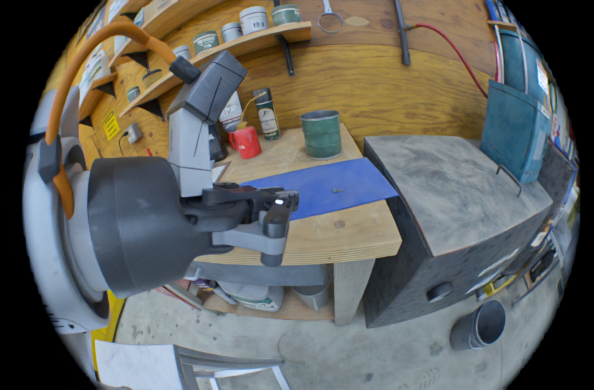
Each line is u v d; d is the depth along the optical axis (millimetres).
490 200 252
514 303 340
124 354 110
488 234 197
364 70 549
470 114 558
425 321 664
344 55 518
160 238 54
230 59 72
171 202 61
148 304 929
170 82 464
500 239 207
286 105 669
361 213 281
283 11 312
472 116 561
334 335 758
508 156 289
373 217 269
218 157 569
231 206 98
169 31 369
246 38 343
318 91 625
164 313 887
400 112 643
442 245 222
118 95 519
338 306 520
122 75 444
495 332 255
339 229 264
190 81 69
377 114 665
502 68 163
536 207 164
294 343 751
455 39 329
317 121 383
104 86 389
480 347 253
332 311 716
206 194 92
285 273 333
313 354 685
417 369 449
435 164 401
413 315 579
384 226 250
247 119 711
